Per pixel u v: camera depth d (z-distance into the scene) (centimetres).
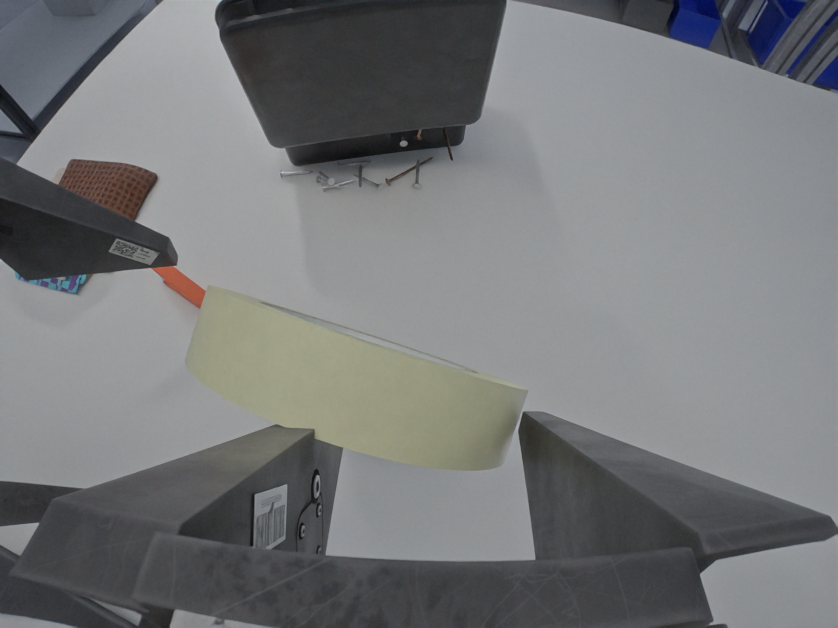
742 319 41.1
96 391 39.4
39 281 44.7
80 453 36.8
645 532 5.2
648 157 50.3
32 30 170.4
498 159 50.1
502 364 40.0
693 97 55.6
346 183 48.6
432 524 34.5
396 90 36.0
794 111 55.5
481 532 34.1
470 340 41.0
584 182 48.6
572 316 41.8
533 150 50.7
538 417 12.2
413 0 27.1
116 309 43.2
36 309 43.5
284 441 8.6
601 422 37.5
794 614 29.2
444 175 49.2
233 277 44.4
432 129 47.6
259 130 53.3
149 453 37.0
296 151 47.6
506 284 43.3
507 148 50.8
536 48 59.5
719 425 36.8
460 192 48.1
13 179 11.5
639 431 37.0
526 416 12.9
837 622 28.8
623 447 8.3
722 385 38.3
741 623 29.3
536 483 11.3
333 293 43.3
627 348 40.3
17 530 33.4
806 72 73.9
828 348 39.3
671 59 59.5
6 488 8.9
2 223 12.0
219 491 5.4
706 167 49.8
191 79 59.0
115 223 14.0
